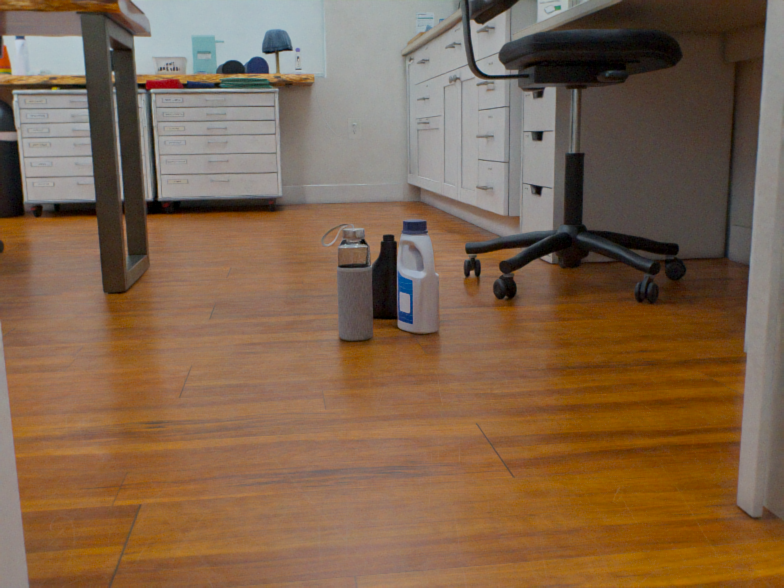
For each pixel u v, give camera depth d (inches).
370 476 38.74
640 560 30.77
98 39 81.00
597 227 100.49
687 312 72.95
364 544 32.28
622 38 75.42
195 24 191.04
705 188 101.46
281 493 37.03
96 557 31.58
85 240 132.17
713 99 99.49
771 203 31.69
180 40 191.25
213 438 43.95
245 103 173.09
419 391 51.52
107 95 82.07
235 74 178.05
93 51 81.14
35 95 167.44
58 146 169.80
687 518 34.06
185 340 65.46
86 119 169.49
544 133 101.62
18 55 177.99
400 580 29.63
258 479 38.58
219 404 49.56
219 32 192.08
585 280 89.59
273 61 194.92
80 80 174.18
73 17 83.93
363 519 34.39
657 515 34.37
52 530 33.82
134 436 44.42
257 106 183.62
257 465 40.24
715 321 69.34
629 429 44.38
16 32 94.80
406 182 201.18
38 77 172.33
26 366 58.57
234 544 32.44
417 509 35.24
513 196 114.82
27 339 66.56
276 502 36.12
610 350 60.57
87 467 40.30
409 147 195.96
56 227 152.77
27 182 170.37
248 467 40.01
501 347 61.88
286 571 30.36
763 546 31.67
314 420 46.52
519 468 39.41
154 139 179.49
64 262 108.53
